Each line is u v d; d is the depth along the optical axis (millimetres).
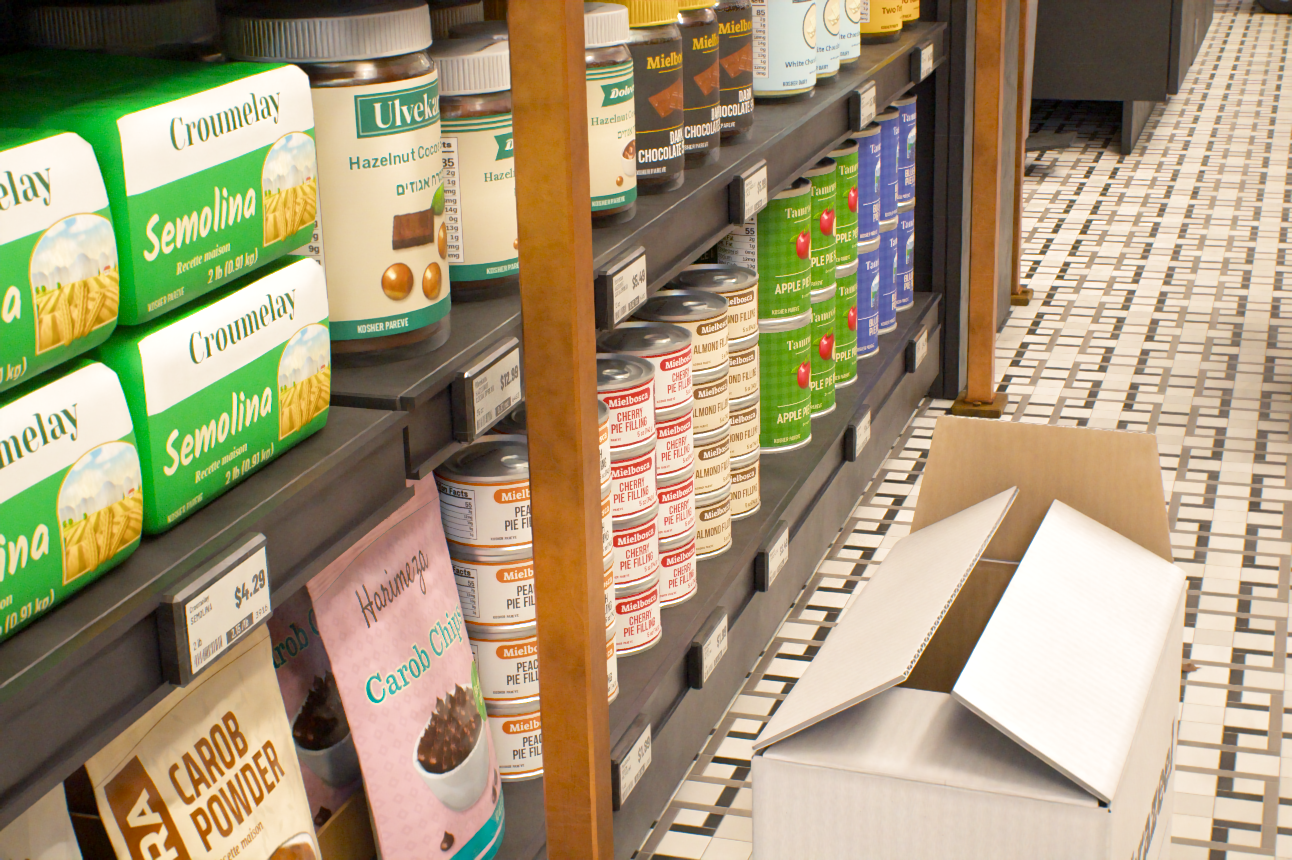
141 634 715
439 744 1061
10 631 673
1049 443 1225
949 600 1066
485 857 1099
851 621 1140
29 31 961
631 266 1176
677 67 1323
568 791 1017
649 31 1324
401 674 1045
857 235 1911
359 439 874
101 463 709
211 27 986
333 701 1099
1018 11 2574
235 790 893
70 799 1092
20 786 651
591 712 1000
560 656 994
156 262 736
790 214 1692
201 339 774
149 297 734
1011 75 2555
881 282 2086
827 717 1045
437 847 1055
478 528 1146
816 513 1736
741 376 1564
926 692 1066
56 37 952
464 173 1053
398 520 1085
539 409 956
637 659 1354
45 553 681
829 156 1853
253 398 812
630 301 1178
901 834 997
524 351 950
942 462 1253
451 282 1072
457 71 1038
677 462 1408
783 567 1633
